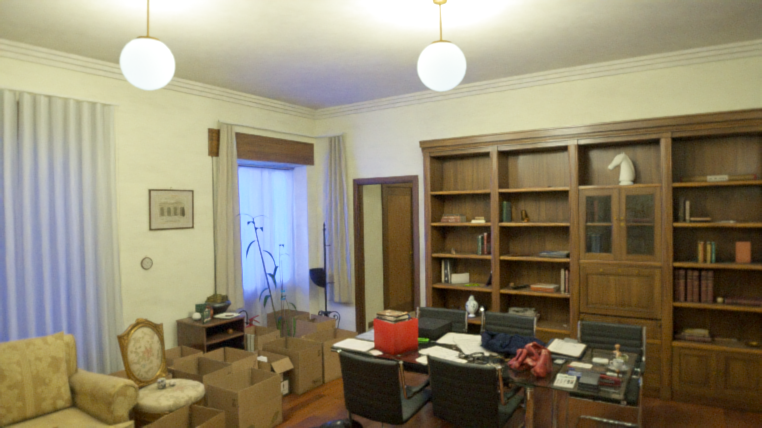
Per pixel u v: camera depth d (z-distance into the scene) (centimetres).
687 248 431.4
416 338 347.9
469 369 284.8
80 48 389.1
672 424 366.9
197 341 471.0
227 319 490.2
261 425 373.6
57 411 318.7
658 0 316.7
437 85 313.0
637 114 454.1
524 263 518.9
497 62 461.7
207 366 423.4
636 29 372.1
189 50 407.0
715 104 417.0
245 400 359.8
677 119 399.4
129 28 351.5
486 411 283.5
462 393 289.8
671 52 427.3
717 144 415.9
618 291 436.7
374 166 629.1
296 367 453.3
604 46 414.2
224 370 400.1
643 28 369.7
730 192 411.2
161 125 484.9
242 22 349.6
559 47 417.5
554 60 455.9
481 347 346.5
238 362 419.5
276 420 388.3
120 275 447.8
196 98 520.0
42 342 320.7
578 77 480.7
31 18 322.3
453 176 564.2
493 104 536.1
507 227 522.7
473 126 550.3
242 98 565.3
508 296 524.5
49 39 364.5
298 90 558.8
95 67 421.6
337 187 647.1
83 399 324.6
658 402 410.4
